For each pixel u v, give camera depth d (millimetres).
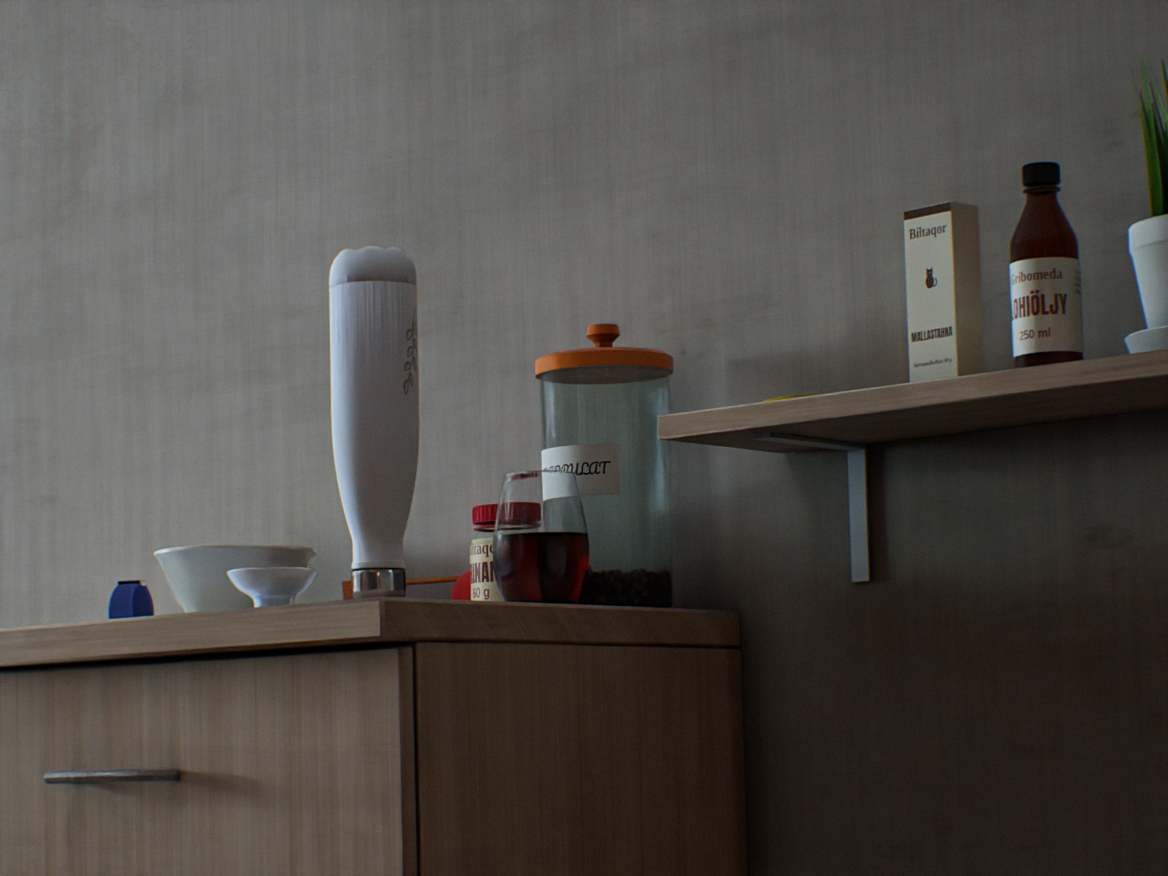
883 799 2342
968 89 2330
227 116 2914
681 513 2498
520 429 2627
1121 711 2203
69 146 3077
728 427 2246
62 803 2350
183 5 2969
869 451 2373
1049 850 2237
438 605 2144
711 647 2412
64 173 3080
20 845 2383
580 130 2601
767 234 2455
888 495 2358
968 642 2298
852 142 2402
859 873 2353
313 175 2826
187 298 2937
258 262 2870
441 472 2688
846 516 2384
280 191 2855
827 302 2410
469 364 2673
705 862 2379
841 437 2318
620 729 2304
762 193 2461
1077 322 2147
